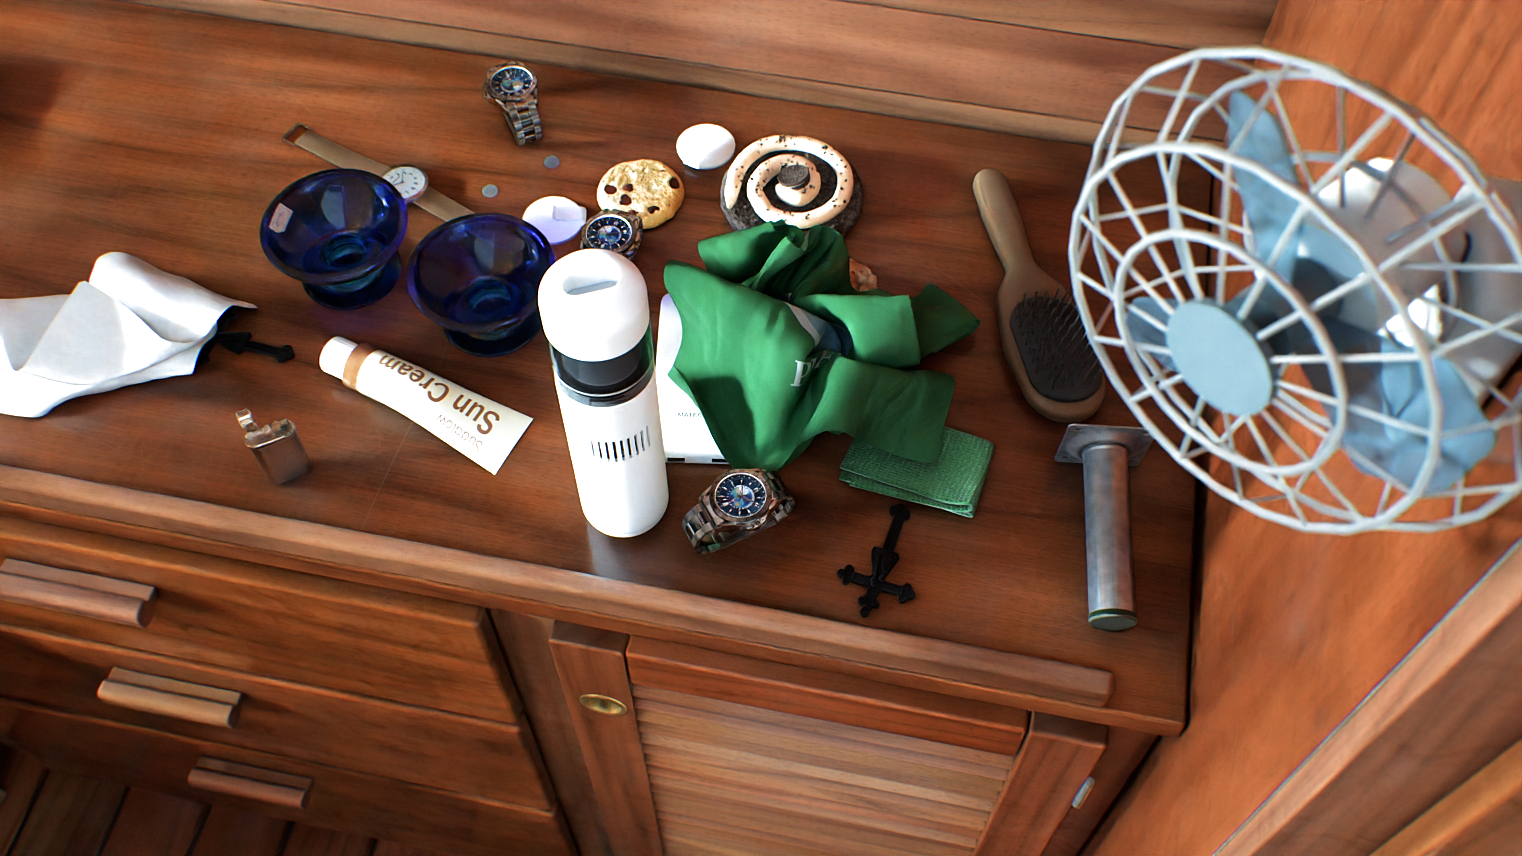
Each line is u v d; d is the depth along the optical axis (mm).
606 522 955
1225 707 829
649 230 1131
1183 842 874
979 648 910
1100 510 956
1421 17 685
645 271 1109
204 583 1058
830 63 1167
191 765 1523
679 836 1377
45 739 1556
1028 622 952
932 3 1095
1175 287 468
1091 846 1191
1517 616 484
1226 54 441
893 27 1122
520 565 940
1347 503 464
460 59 1231
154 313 1030
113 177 1159
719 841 1371
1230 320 450
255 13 1253
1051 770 1032
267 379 1054
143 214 1138
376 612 1037
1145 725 925
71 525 1009
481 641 1047
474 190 1152
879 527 990
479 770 1322
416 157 1171
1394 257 400
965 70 1145
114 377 1029
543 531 988
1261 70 462
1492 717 551
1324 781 638
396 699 1196
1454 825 600
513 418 1032
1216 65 1090
